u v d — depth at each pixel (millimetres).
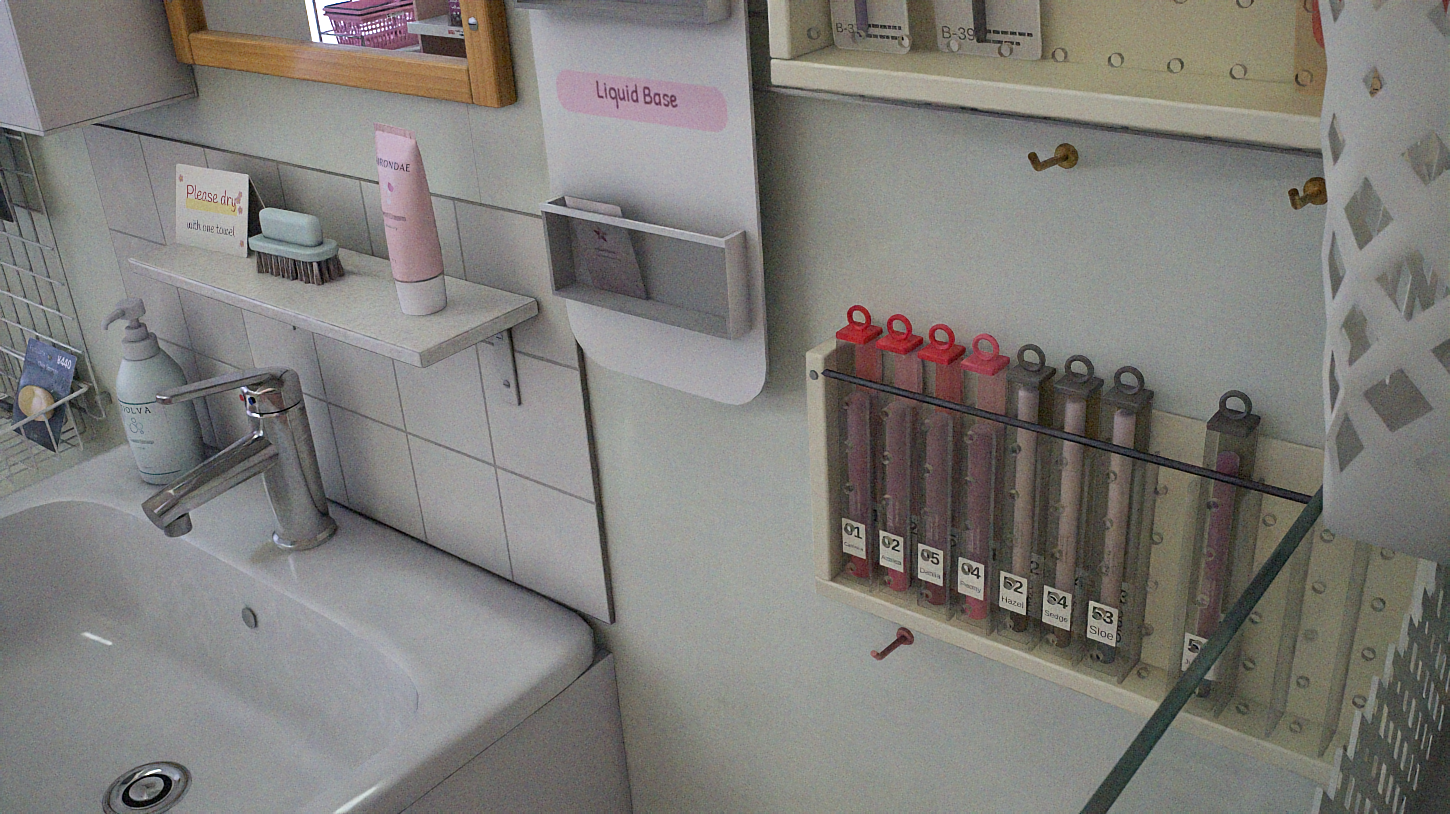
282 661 1061
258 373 1017
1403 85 186
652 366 782
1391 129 189
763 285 706
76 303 1336
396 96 884
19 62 931
